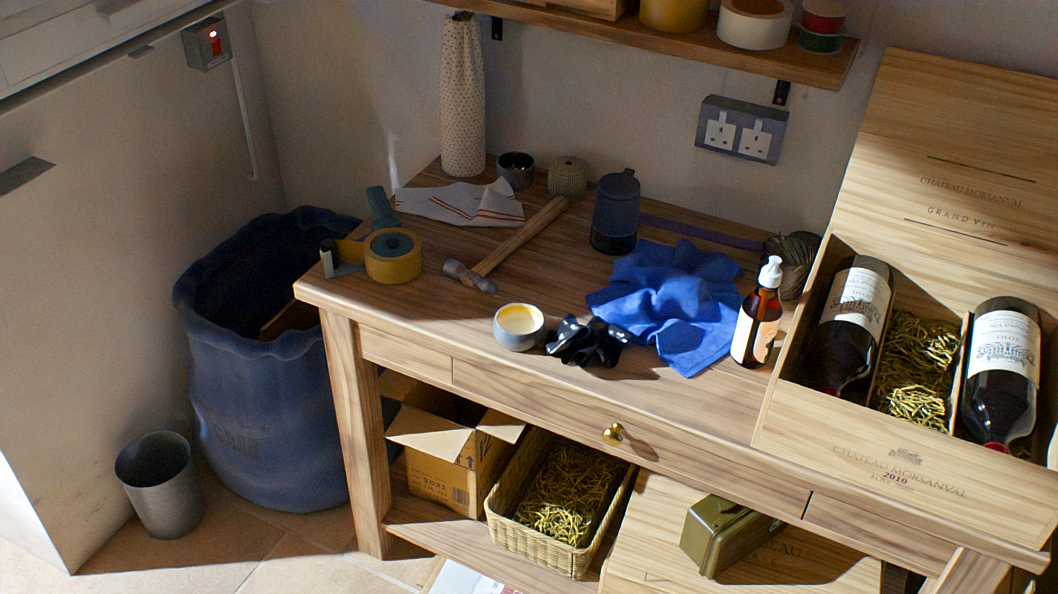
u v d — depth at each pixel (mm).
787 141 1498
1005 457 1036
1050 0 1204
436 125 1831
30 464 1703
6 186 1423
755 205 1598
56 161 1546
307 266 2183
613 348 1326
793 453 1173
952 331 1367
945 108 1300
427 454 1803
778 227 1603
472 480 1791
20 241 1529
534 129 1723
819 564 1692
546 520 1820
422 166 1917
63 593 1872
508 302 1430
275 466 1885
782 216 1586
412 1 1678
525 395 1397
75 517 1859
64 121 1536
